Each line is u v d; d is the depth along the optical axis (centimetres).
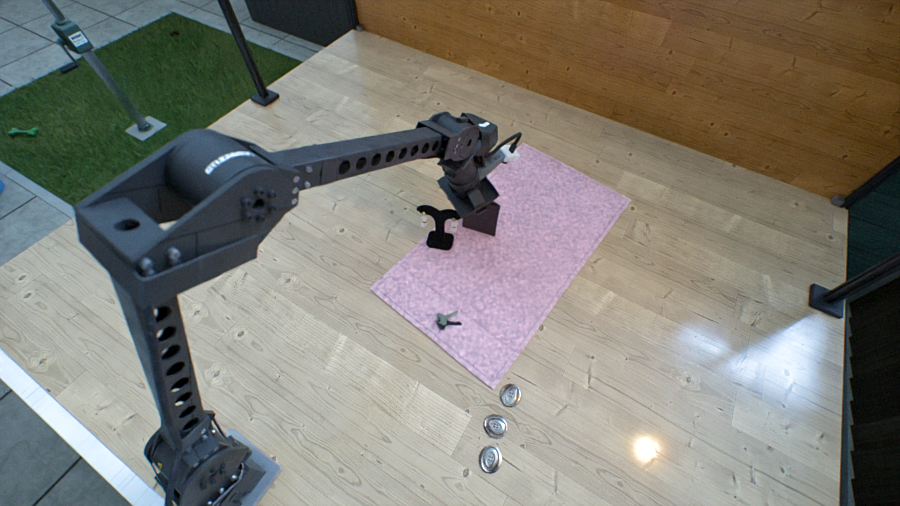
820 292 85.1
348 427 68.8
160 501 62.4
